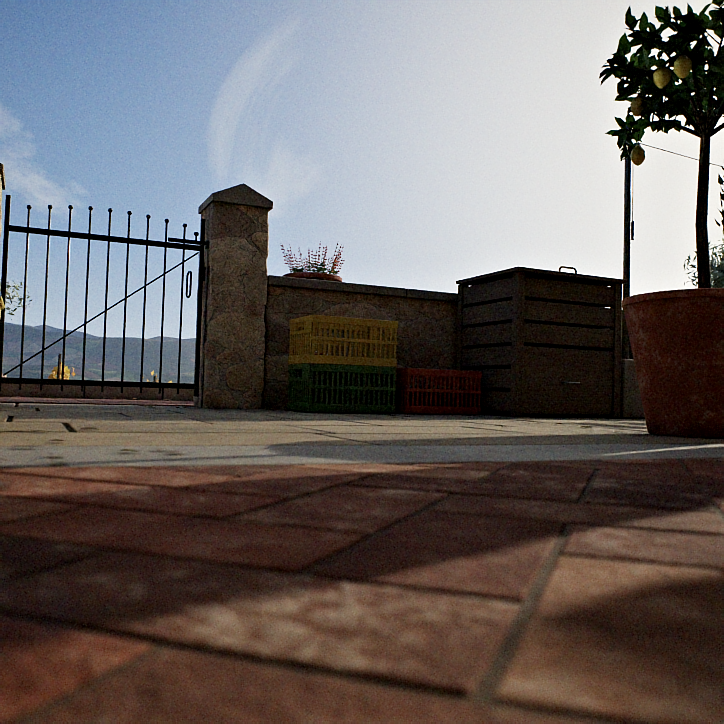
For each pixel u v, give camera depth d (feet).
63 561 1.522
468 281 14.622
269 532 1.898
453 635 1.131
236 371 13.110
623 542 1.907
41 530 1.835
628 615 1.262
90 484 2.696
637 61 8.107
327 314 13.929
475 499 2.625
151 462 3.525
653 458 4.705
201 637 1.087
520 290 13.222
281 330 13.540
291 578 1.444
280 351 13.526
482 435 6.822
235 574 1.461
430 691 0.929
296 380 12.838
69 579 1.382
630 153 9.304
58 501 2.302
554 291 13.593
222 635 1.099
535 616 1.246
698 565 1.664
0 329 11.793
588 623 1.213
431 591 1.404
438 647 1.075
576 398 13.759
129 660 1.000
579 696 0.914
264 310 13.409
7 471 2.988
